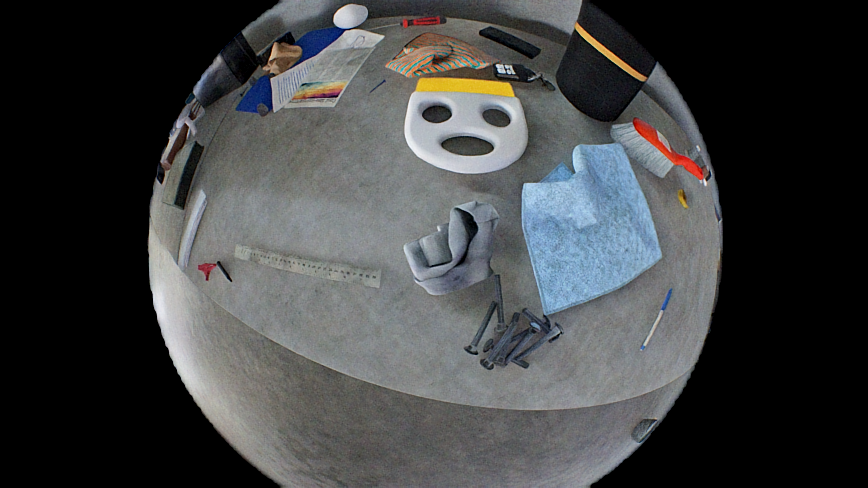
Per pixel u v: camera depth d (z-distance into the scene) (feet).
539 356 1.070
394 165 1.254
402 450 3.246
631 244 1.112
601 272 1.110
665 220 1.151
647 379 0.968
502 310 1.066
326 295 1.155
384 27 1.445
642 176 1.208
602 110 1.138
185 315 3.743
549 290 1.110
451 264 1.029
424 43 1.404
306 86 1.403
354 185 1.244
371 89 1.360
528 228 1.160
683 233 1.125
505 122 1.281
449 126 1.193
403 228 1.197
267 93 1.432
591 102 1.131
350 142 1.292
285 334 1.125
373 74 1.387
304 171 1.275
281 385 3.490
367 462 3.178
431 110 1.308
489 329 1.105
